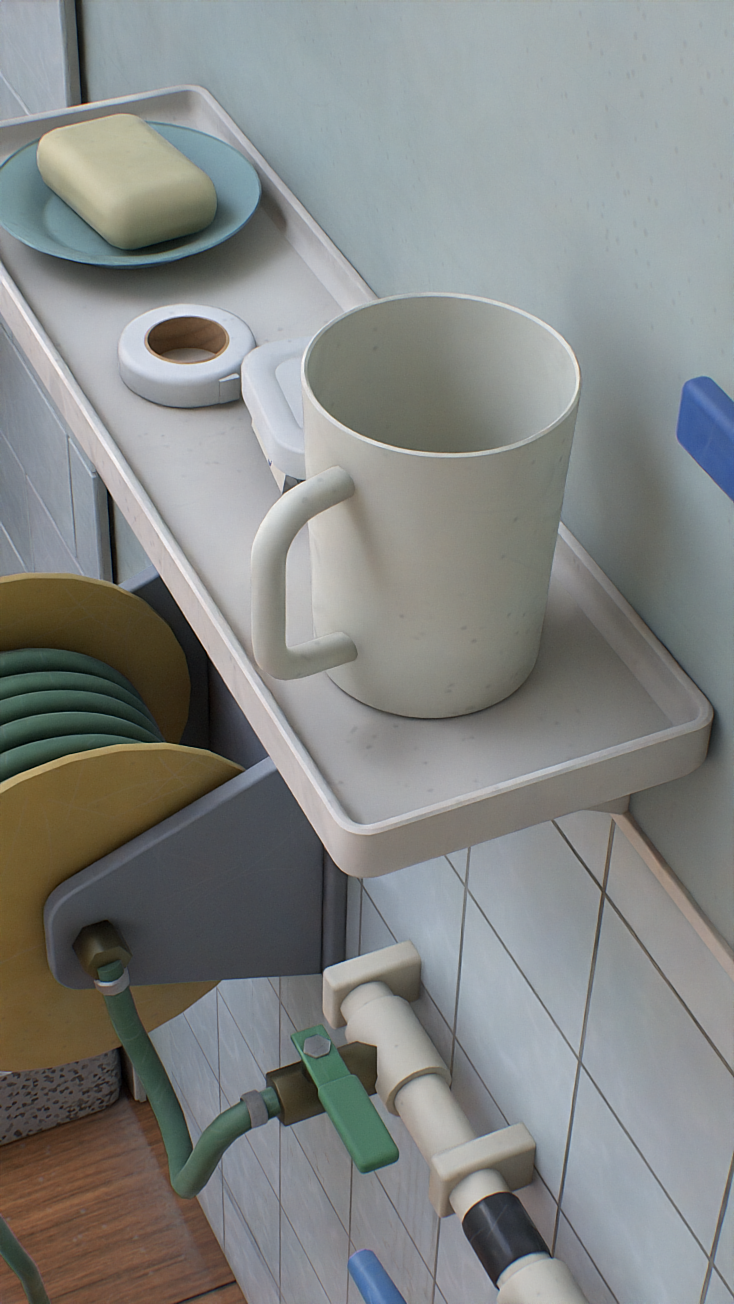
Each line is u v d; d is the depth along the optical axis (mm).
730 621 703
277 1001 1318
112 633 1162
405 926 1068
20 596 1120
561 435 676
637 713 741
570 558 787
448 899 1003
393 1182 1201
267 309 905
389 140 841
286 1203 1432
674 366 691
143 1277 1634
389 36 816
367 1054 1022
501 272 784
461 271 814
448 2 765
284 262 930
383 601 702
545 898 899
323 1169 1326
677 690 740
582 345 744
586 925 868
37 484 1477
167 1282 1632
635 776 722
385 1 811
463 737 731
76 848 1058
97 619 1152
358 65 849
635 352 712
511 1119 1005
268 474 827
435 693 726
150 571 1165
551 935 903
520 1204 971
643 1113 867
